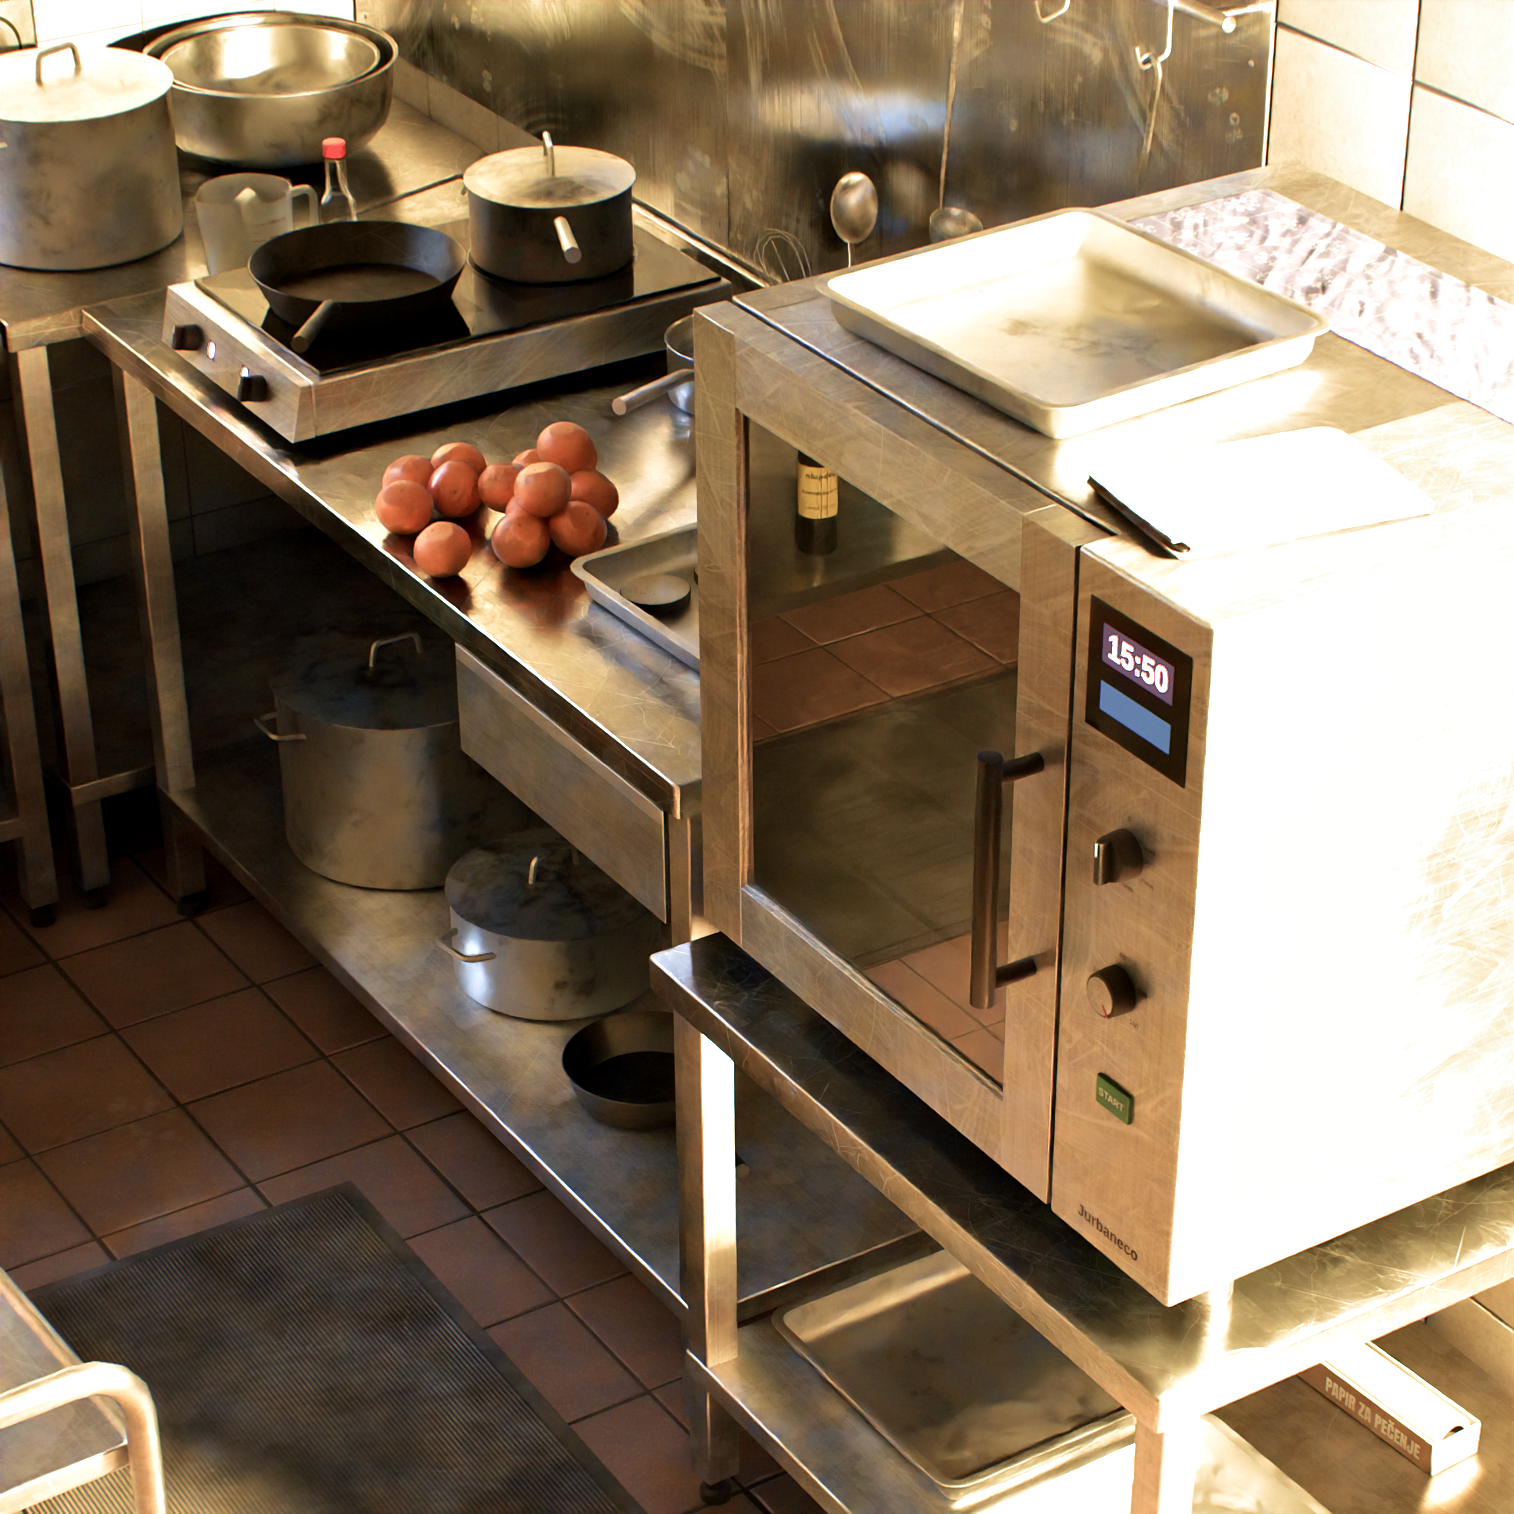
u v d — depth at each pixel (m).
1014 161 4.041
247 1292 4.364
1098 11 3.832
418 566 4.025
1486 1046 3.215
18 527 5.409
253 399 4.290
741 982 3.656
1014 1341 3.981
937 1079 3.353
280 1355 4.265
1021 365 3.192
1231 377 3.141
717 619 3.444
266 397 4.297
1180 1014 2.978
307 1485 4.072
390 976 4.588
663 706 3.760
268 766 5.032
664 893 3.773
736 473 3.332
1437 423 3.097
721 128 4.548
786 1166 4.252
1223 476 2.964
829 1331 3.992
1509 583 2.948
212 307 4.423
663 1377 4.245
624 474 4.226
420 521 4.064
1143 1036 3.035
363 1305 4.344
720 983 3.655
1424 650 2.929
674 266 4.524
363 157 5.085
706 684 3.502
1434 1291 3.263
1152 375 3.175
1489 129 3.394
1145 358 3.206
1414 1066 3.171
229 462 5.558
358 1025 4.859
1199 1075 3.016
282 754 4.759
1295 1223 3.179
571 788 3.886
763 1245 4.125
